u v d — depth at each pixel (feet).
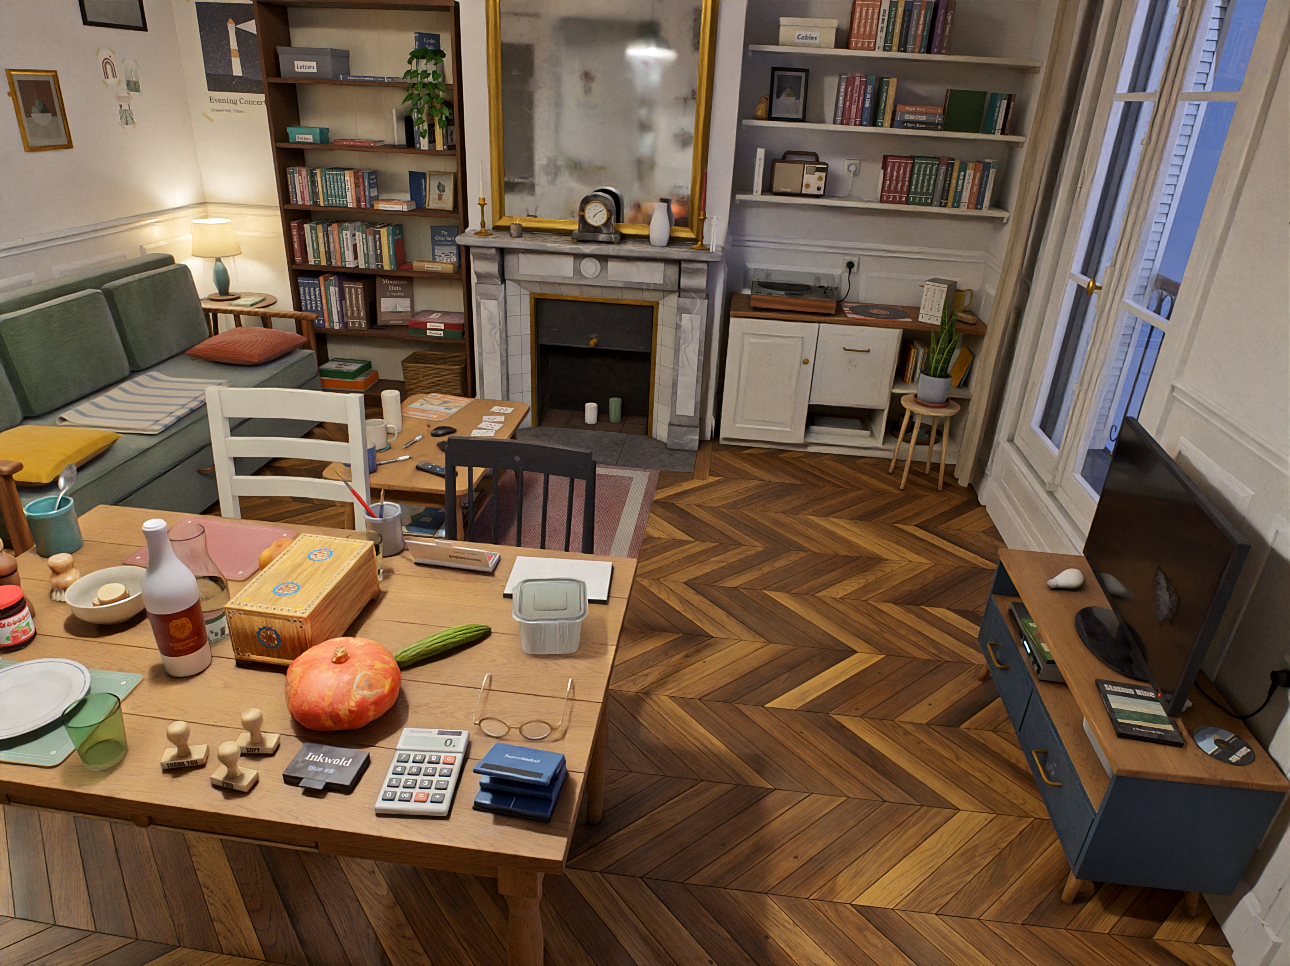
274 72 13.010
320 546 5.077
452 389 14.818
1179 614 5.678
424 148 13.106
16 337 9.860
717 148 12.402
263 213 14.760
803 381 13.407
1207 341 7.086
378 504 5.821
